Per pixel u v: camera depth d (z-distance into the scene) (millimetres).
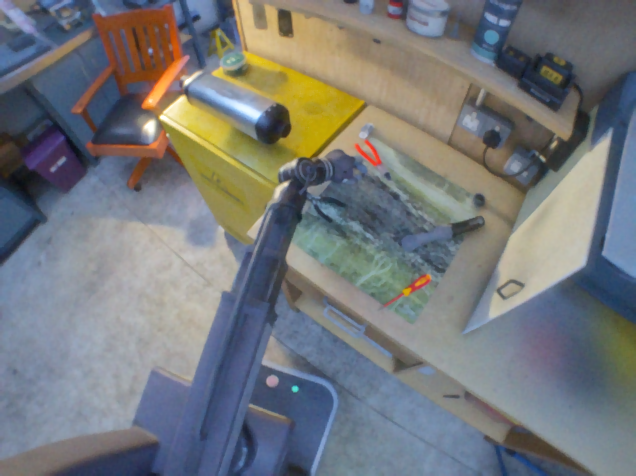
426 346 745
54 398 1463
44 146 1755
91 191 2073
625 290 711
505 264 734
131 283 1772
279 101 1100
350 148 999
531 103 532
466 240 859
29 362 1548
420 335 757
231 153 1005
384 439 1403
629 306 737
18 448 1357
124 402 1476
